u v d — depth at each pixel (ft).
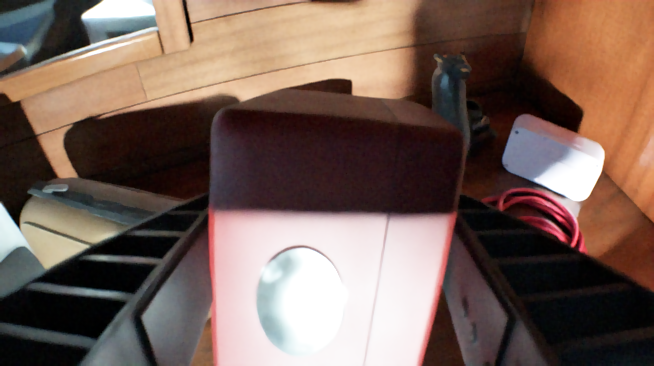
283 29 1.626
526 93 2.223
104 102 1.540
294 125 0.286
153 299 0.215
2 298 0.193
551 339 0.209
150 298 0.214
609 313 0.202
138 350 0.196
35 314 0.214
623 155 1.647
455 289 0.294
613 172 1.733
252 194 0.297
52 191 1.177
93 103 1.522
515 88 2.304
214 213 0.303
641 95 1.461
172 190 1.761
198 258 0.293
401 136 0.283
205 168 1.856
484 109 2.148
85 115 1.540
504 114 2.116
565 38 1.802
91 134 1.608
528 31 2.044
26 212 1.133
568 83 1.881
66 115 1.502
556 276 0.243
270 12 1.556
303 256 0.303
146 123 1.682
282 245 0.306
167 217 0.332
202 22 1.484
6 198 1.616
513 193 1.703
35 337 0.165
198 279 0.291
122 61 1.395
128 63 1.412
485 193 1.708
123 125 1.644
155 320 0.214
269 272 0.308
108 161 1.728
